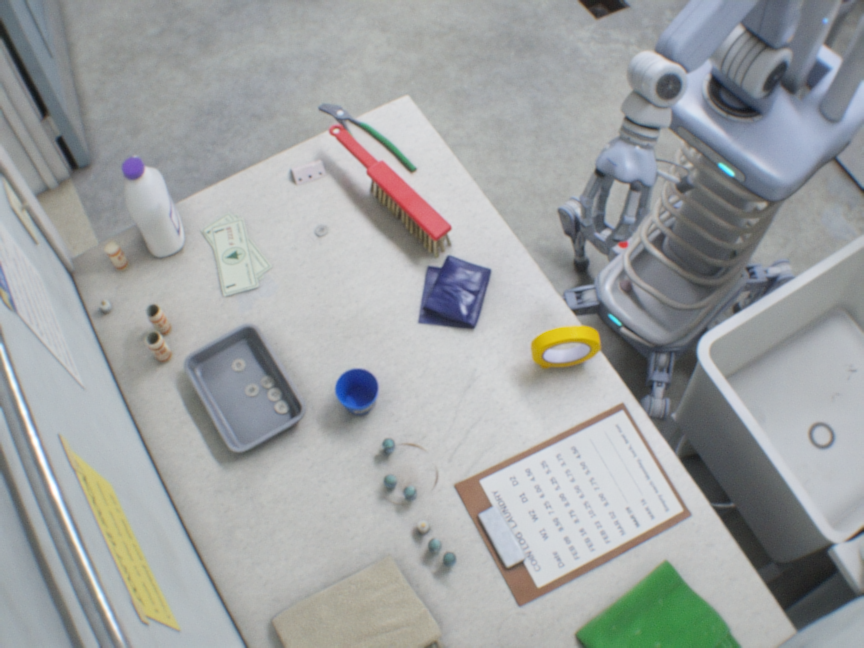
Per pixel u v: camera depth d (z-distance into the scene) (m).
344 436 1.517
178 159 2.879
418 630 1.347
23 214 1.368
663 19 3.138
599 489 1.466
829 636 1.260
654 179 1.334
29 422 0.651
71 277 1.671
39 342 1.053
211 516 1.457
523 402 1.540
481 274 1.613
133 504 1.128
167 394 1.552
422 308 1.616
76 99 2.960
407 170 1.749
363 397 1.541
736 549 1.420
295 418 1.494
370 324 1.606
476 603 1.392
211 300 1.631
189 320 1.614
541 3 3.169
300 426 1.525
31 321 1.054
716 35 1.245
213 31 3.134
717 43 1.253
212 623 1.205
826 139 1.570
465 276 1.609
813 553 2.293
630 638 1.353
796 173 1.537
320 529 1.447
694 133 1.598
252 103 2.975
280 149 2.886
